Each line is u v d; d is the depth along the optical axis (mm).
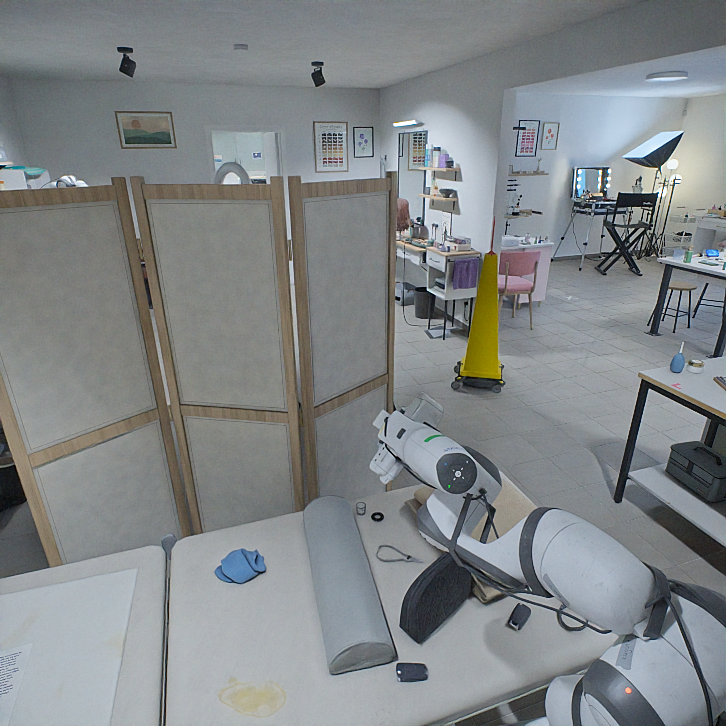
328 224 1462
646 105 7807
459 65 4602
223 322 1509
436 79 5038
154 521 1740
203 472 1753
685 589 590
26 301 1282
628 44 2884
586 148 7746
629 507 2579
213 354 1559
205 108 5899
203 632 1154
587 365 4282
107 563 1352
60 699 1013
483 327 3711
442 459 817
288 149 6360
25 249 1251
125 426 1561
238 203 1359
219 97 5903
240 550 1328
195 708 995
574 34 3256
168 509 1770
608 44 3015
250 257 1414
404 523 1483
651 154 7305
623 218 7646
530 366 4275
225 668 1072
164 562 1374
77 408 1447
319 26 3217
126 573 1316
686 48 2565
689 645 537
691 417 3436
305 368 1534
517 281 5116
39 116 5423
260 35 3446
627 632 578
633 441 2456
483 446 3125
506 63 3955
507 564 708
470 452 880
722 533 2139
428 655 1095
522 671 1063
